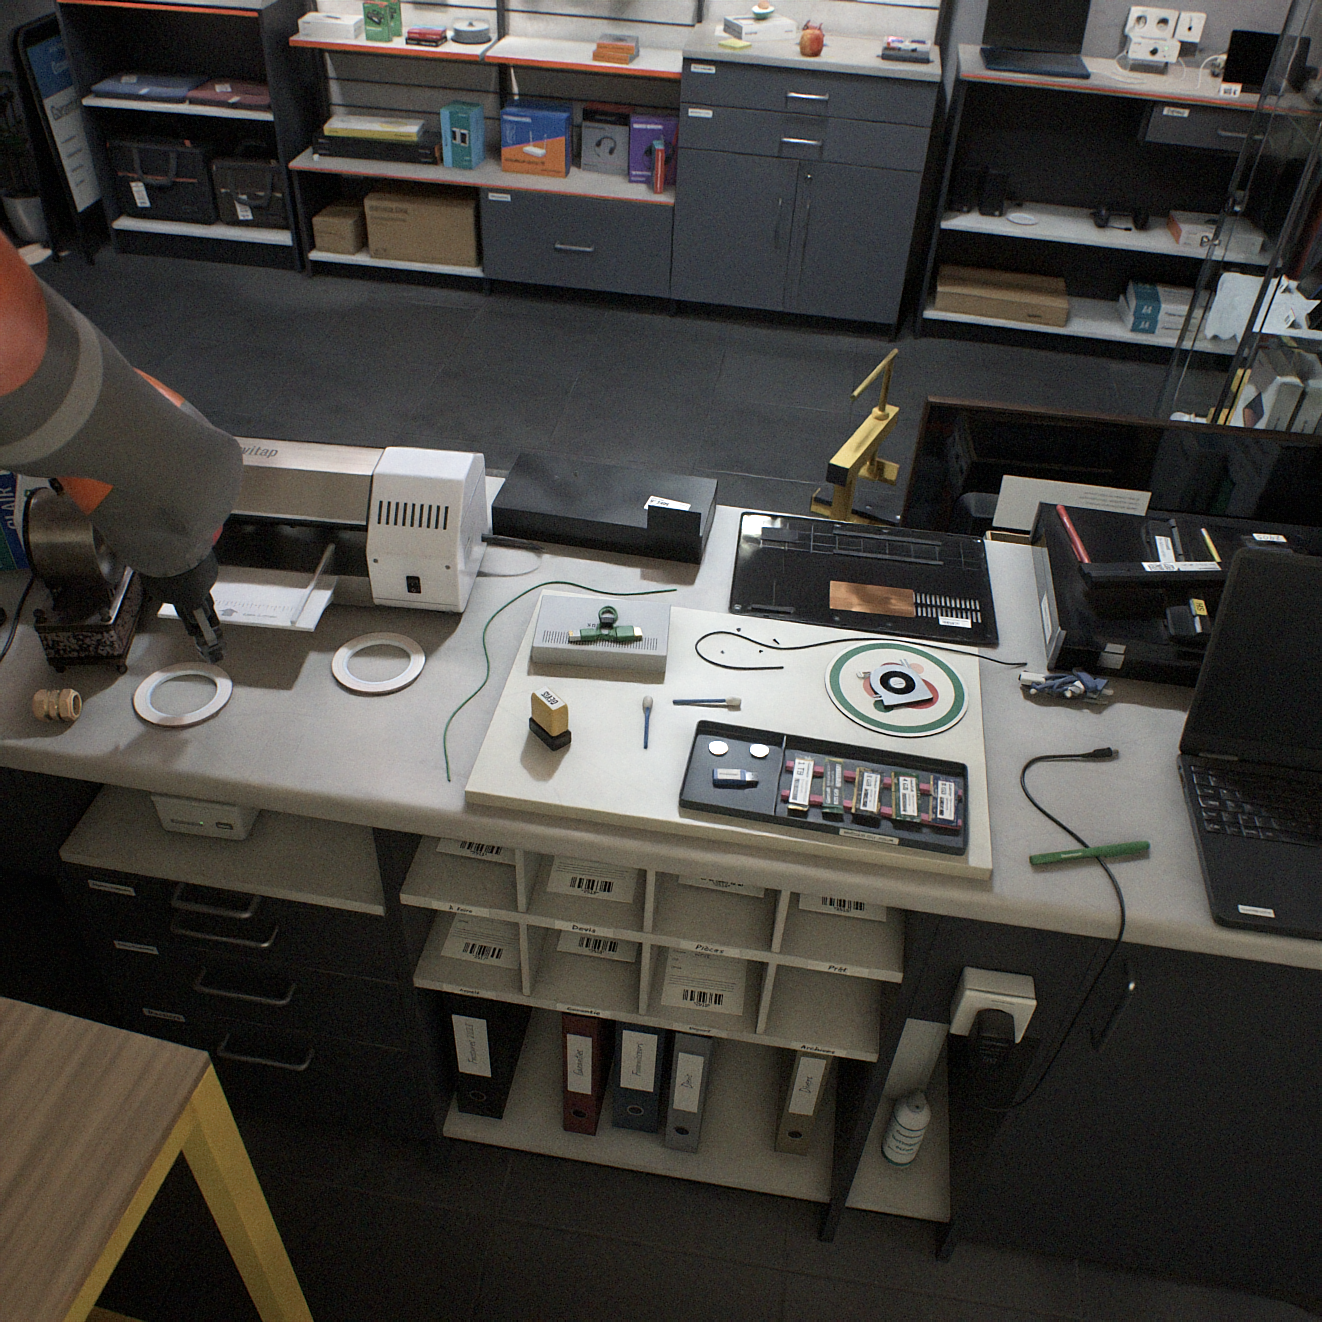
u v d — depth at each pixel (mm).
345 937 1485
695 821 1228
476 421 3657
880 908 1423
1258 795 1292
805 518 1684
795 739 1314
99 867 1476
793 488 3448
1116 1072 1414
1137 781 1326
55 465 889
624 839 1230
